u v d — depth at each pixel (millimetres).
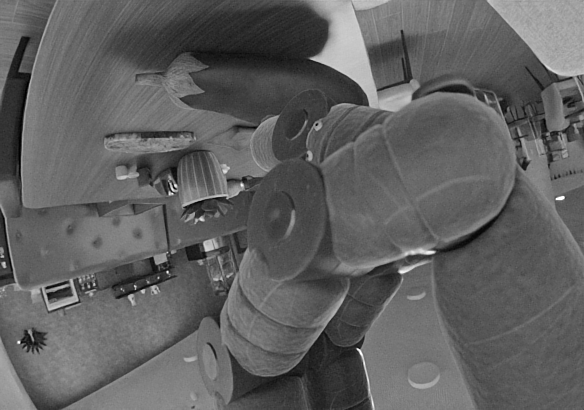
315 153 55
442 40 1272
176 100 208
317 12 203
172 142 396
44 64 105
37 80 113
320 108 57
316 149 54
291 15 200
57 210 771
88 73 158
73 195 444
